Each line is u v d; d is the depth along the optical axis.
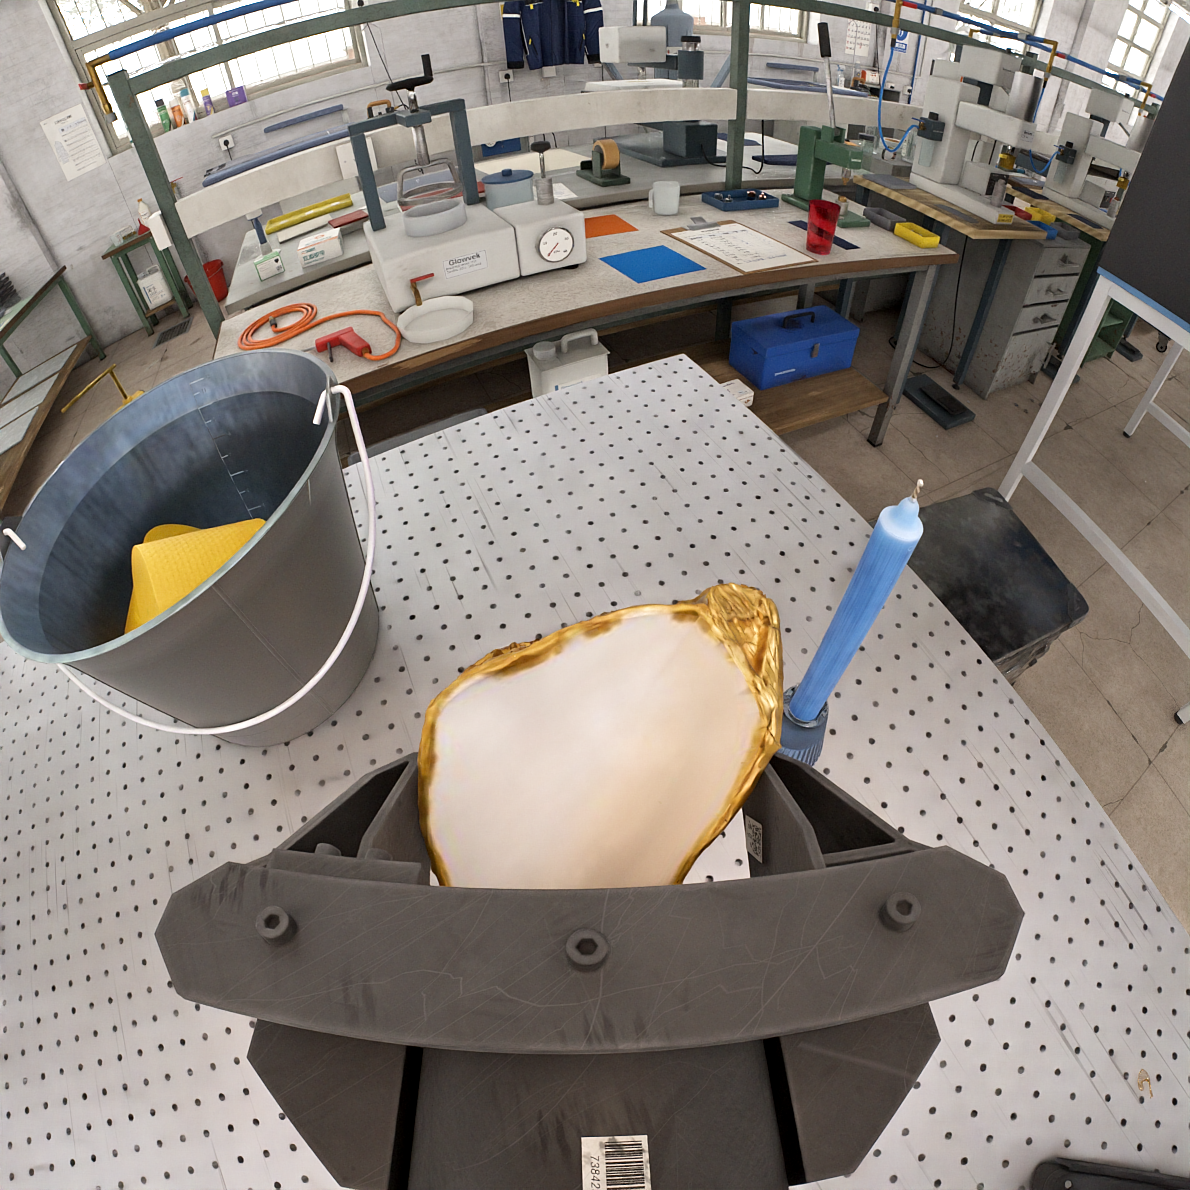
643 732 0.140
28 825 0.401
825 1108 0.059
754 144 2.047
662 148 1.831
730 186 1.567
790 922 0.059
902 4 0.971
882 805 0.421
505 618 0.540
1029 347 1.910
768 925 0.059
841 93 3.336
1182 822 0.987
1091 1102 0.238
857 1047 0.067
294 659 0.393
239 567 0.295
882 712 0.462
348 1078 0.063
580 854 0.132
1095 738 1.174
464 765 0.126
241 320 1.159
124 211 2.569
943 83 1.209
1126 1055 0.252
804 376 1.733
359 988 0.051
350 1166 0.051
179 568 0.312
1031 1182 0.215
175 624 0.278
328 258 1.338
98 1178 0.222
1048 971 0.308
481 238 0.983
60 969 0.321
